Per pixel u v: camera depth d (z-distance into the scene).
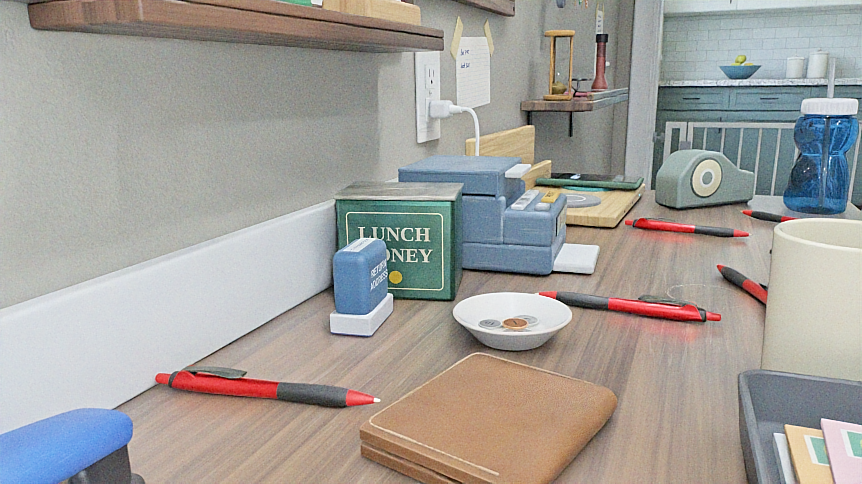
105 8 0.297
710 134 4.464
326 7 0.519
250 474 0.306
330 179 0.596
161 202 0.408
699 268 0.623
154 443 0.333
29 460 0.228
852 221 0.385
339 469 0.309
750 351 0.434
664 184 0.906
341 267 0.460
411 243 0.531
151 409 0.368
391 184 0.578
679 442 0.328
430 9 0.777
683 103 4.483
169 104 0.408
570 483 0.296
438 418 0.319
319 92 0.566
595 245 0.713
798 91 4.198
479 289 0.570
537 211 0.592
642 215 0.864
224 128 0.457
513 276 0.606
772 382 0.326
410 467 0.298
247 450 0.326
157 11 0.298
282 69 0.514
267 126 0.502
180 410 0.366
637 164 2.518
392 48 0.564
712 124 2.414
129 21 0.294
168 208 0.414
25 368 0.315
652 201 0.960
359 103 0.635
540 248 0.593
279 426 0.348
